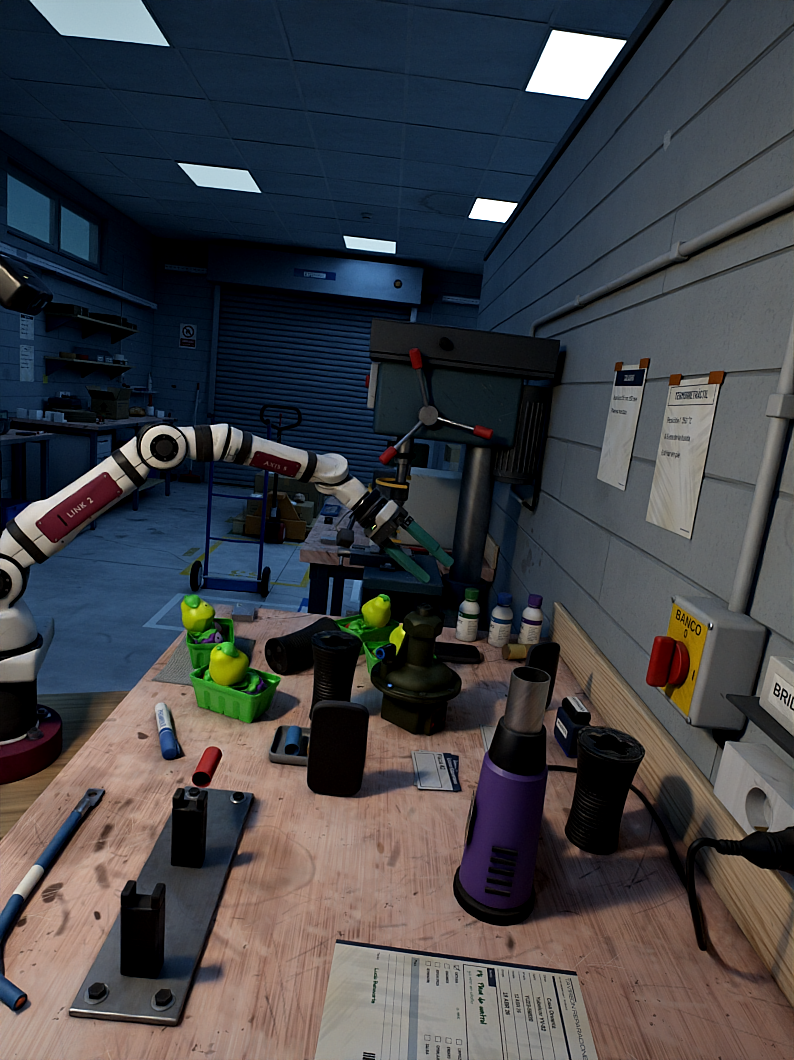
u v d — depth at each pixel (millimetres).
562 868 667
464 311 8049
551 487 1539
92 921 535
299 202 5713
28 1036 434
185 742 820
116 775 735
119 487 932
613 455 1140
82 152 4936
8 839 615
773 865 497
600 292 1255
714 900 642
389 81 3312
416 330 1487
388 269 7552
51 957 497
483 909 584
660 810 788
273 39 3017
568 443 1439
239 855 633
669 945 579
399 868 641
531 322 1964
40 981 475
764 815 581
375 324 1483
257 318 7983
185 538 5440
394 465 3259
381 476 2317
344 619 1198
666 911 621
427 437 1565
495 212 5337
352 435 8310
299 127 4039
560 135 3725
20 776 913
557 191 1790
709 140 885
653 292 1035
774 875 570
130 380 7514
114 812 672
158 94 3748
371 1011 484
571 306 1457
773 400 642
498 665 1188
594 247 1386
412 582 1562
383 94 3466
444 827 713
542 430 1616
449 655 1174
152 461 937
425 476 2251
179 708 902
